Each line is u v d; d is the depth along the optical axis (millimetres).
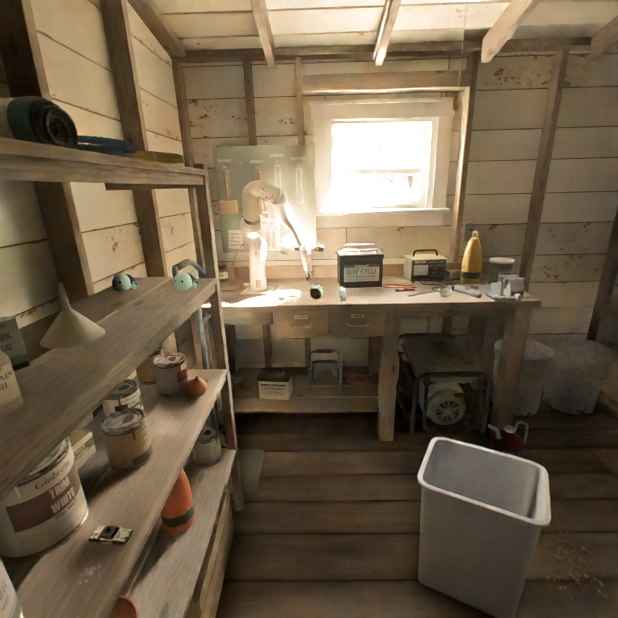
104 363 716
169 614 1007
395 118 2269
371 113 2255
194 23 1868
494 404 2210
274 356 2809
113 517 832
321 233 2505
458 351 2258
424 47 2074
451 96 2229
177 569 1127
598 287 2592
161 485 920
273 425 2410
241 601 1377
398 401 2643
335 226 2480
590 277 2575
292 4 1742
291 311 1939
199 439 1524
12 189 1015
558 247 2510
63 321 809
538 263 2549
